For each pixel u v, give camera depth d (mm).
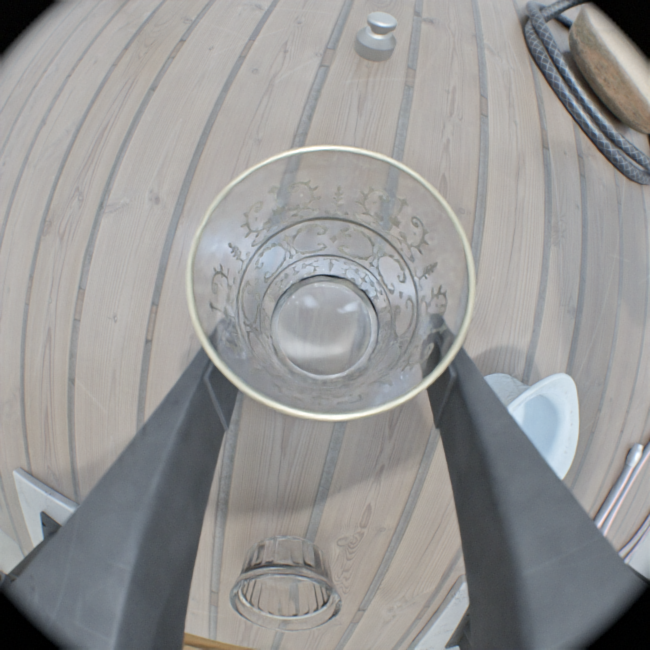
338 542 203
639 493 233
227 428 87
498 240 203
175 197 188
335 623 207
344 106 193
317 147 72
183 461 60
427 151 198
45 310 183
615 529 232
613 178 211
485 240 202
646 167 188
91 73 175
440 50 196
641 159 185
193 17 180
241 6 183
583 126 200
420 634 210
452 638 200
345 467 201
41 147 176
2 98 162
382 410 62
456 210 200
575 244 208
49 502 174
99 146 182
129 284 188
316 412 62
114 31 173
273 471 198
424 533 207
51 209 180
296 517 200
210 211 69
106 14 169
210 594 199
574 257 208
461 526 58
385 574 207
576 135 207
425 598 211
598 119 192
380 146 196
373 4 190
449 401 76
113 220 186
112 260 187
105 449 190
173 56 182
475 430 59
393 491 204
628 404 220
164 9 176
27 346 183
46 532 170
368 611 208
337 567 204
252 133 190
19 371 182
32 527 172
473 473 57
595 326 212
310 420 199
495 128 201
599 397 215
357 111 194
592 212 209
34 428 184
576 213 208
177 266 190
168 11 177
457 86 198
